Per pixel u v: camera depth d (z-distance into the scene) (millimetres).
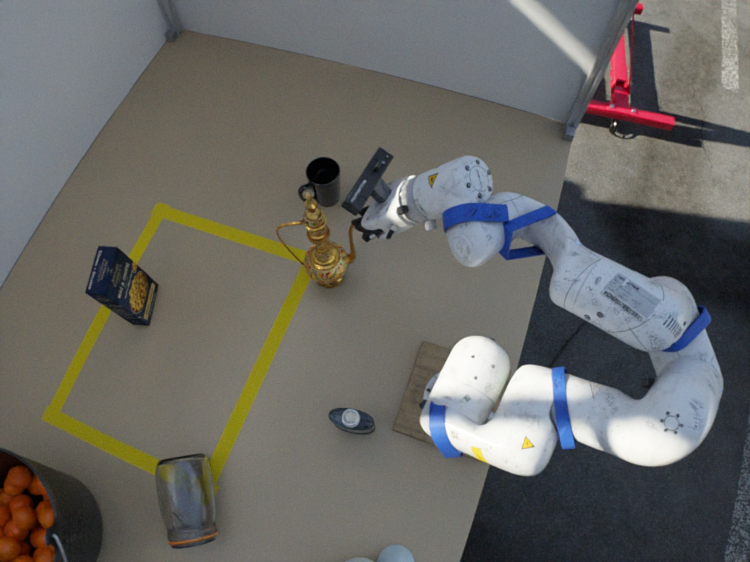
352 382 1053
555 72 1162
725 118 2258
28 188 1160
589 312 598
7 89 1006
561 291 615
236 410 1036
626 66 2220
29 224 1199
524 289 1120
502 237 694
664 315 540
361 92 1355
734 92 2325
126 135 1330
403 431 994
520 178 1233
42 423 1032
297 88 1369
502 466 655
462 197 673
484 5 1068
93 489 977
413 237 1179
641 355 1829
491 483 1678
